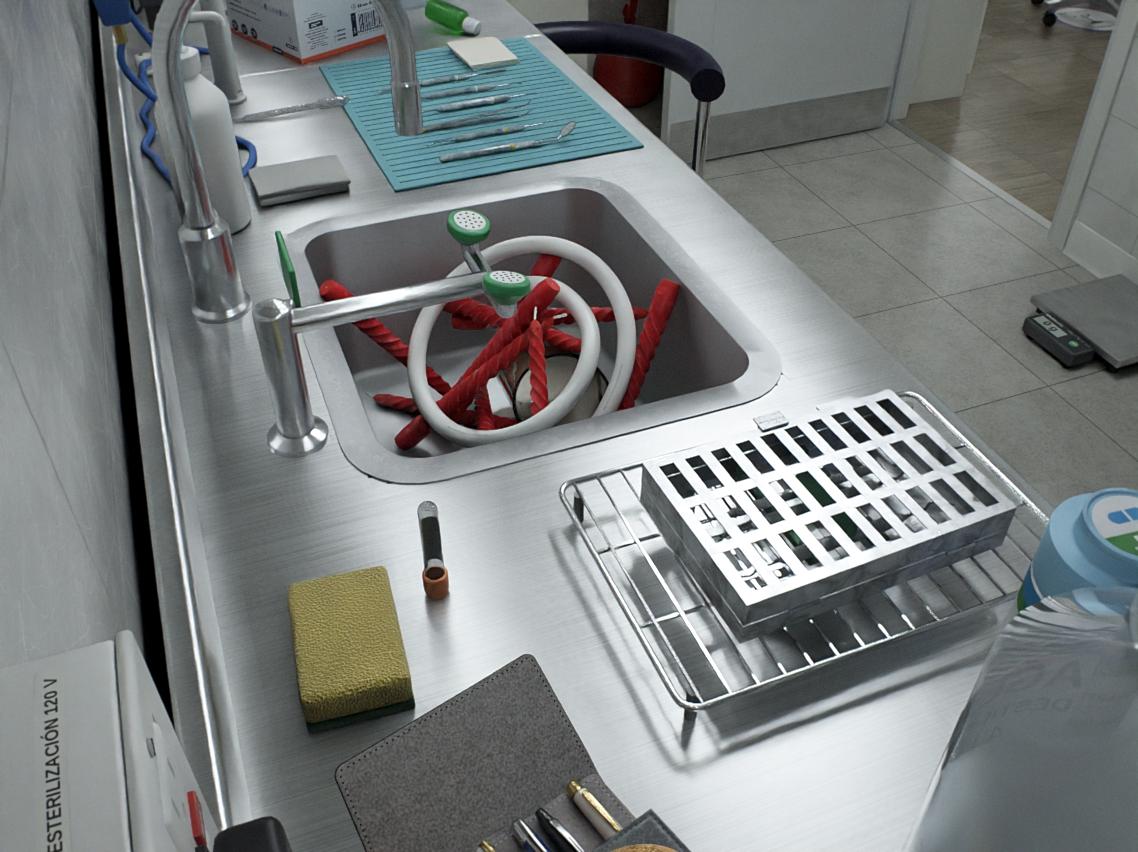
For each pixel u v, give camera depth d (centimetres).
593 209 112.7
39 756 23.8
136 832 22.4
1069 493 206.2
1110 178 260.3
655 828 52.3
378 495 75.1
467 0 162.3
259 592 67.9
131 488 68.2
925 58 349.3
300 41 139.0
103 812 22.8
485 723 54.8
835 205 299.8
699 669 63.3
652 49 184.5
